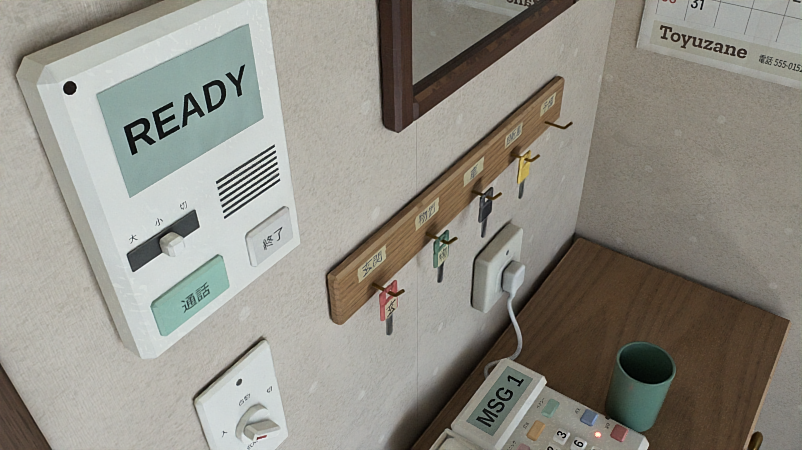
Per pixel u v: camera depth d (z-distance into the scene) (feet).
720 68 2.784
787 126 2.756
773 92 2.720
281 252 1.430
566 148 3.077
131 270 1.109
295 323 1.748
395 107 1.677
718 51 2.753
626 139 3.236
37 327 1.108
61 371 1.181
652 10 2.827
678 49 2.848
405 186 1.968
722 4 2.649
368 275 1.887
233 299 1.506
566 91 2.807
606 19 2.903
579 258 3.525
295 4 1.336
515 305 3.296
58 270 1.104
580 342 3.081
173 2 1.052
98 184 0.997
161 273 1.167
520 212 2.870
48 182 1.033
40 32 0.939
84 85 0.921
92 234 1.046
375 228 1.912
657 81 2.992
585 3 2.631
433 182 2.105
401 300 2.219
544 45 2.442
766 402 3.542
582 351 3.039
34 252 1.055
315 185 1.607
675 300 3.274
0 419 1.032
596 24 2.820
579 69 2.843
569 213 3.503
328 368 1.978
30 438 1.093
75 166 0.968
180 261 1.194
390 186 1.897
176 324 1.224
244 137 1.216
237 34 1.113
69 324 1.160
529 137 2.525
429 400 2.779
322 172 1.611
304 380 1.889
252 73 1.173
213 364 1.529
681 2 2.739
